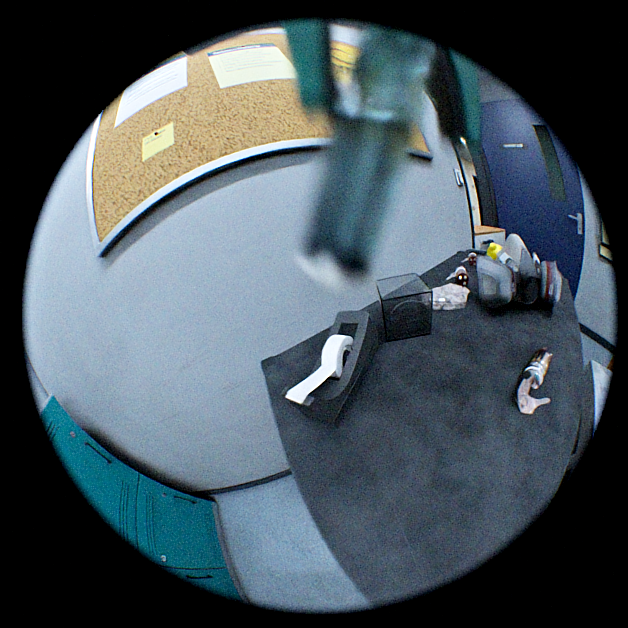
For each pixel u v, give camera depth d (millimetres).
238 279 297
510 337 142
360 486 97
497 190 629
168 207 186
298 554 210
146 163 108
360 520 66
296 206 290
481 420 95
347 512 76
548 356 63
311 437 158
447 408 128
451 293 272
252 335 347
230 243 268
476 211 3173
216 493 524
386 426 143
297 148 232
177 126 98
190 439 358
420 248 464
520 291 146
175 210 196
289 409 201
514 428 62
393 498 76
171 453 338
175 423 321
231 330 324
